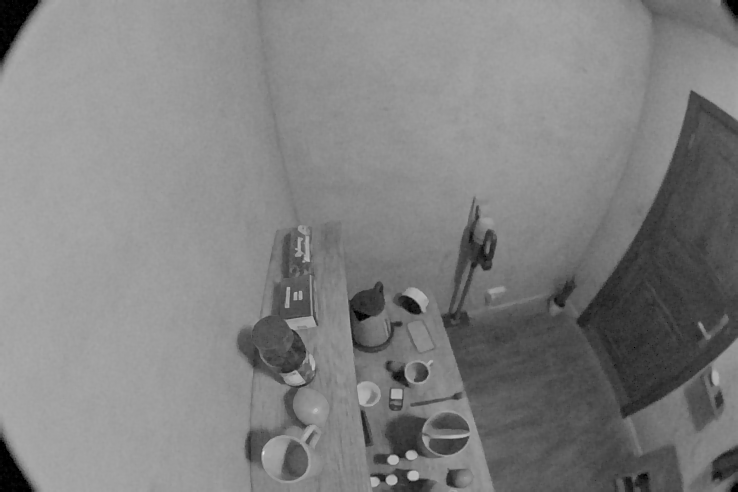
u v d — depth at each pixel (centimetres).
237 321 46.3
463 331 196.9
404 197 120.7
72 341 10.0
